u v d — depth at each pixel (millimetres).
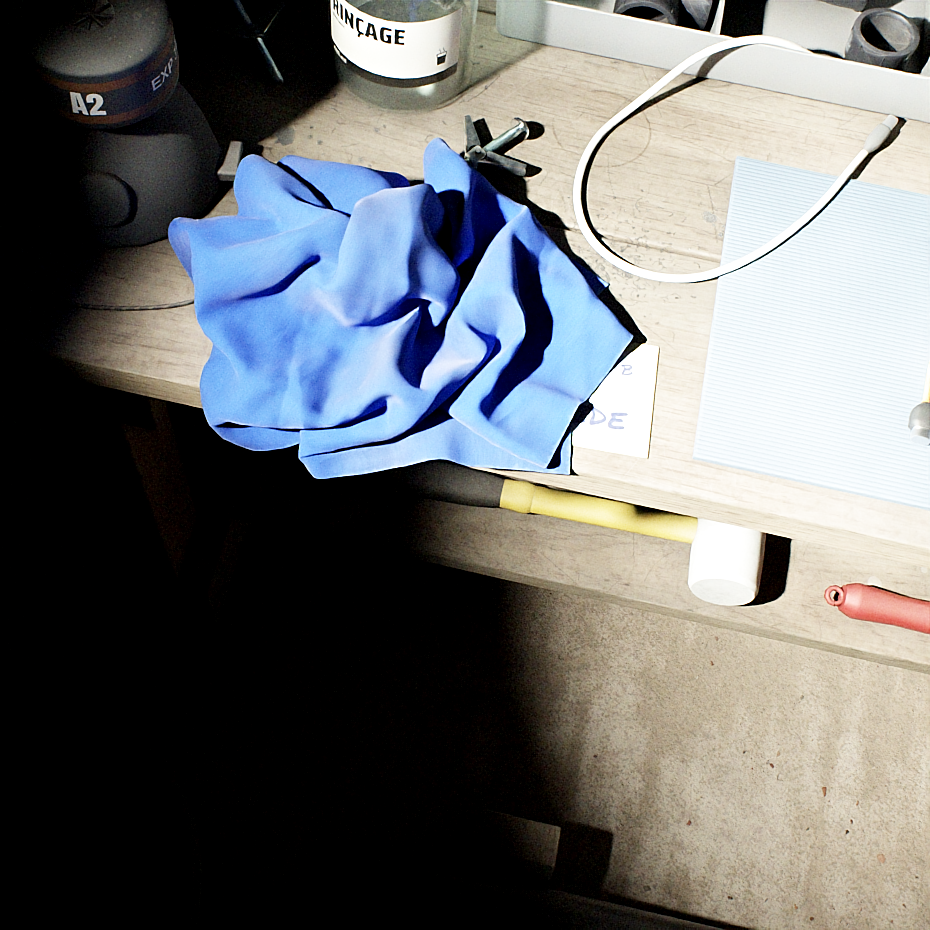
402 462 700
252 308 693
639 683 1182
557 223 772
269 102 800
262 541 1225
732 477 698
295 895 1081
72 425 841
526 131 786
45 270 734
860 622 1061
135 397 775
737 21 850
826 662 1202
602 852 1111
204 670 1164
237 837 1099
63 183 720
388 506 1085
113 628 1178
